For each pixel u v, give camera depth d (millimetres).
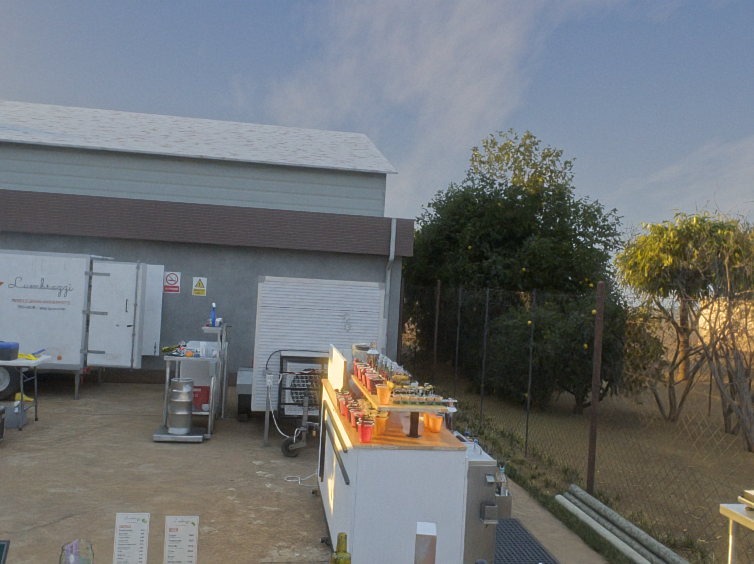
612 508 5353
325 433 5160
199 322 10760
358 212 11578
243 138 13285
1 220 10036
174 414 7080
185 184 11120
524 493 5947
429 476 3569
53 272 8910
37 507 4924
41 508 4908
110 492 5346
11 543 4264
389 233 10973
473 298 11686
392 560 3535
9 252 8822
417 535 2218
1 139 10439
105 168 10920
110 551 4228
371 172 11617
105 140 11309
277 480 5916
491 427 8596
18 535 4396
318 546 4495
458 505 3593
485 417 9205
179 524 2206
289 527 4809
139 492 5386
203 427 7804
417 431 3769
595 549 4707
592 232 13490
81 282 8966
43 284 8890
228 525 4783
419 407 3569
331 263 11101
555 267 12475
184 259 10726
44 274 8892
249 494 5491
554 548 4699
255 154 11590
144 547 2206
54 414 8042
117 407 8660
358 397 4762
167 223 10417
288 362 7112
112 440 6975
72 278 8948
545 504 5624
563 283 12230
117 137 11743
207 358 7454
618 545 4661
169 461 6319
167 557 2207
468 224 13663
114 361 8971
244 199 11272
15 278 8835
